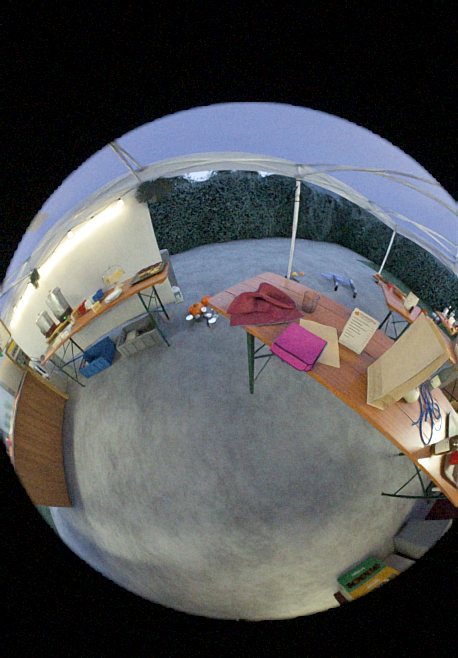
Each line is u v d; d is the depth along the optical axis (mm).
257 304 599
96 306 777
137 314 1711
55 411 718
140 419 1049
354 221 4190
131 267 1180
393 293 877
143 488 697
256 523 617
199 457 913
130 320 1712
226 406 1148
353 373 429
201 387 1242
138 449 891
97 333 1486
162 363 1391
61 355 1158
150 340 1458
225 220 3705
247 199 3129
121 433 947
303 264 2924
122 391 1195
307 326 550
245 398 1185
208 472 851
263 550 453
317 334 525
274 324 557
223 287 2204
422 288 2827
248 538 532
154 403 1145
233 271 2594
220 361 1392
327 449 916
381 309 2012
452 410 243
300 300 658
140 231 902
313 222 4510
